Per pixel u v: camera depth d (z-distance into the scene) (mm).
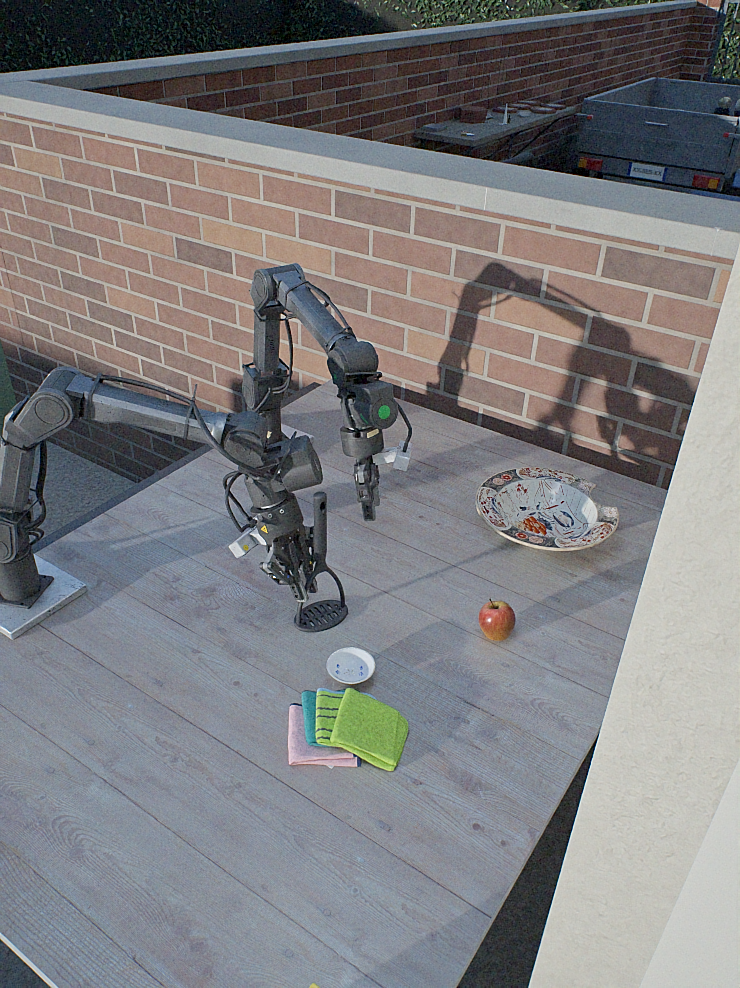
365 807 1076
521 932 1716
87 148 2388
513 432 1994
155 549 1514
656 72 8009
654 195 1704
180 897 969
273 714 1200
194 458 1788
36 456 3206
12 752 1132
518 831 1054
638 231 1588
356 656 1278
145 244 2436
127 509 1617
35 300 2895
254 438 1175
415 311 1994
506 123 5051
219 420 1183
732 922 137
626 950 157
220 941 928
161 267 2442
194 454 1802
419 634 1348
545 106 5537
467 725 1194
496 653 1317
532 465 1801
